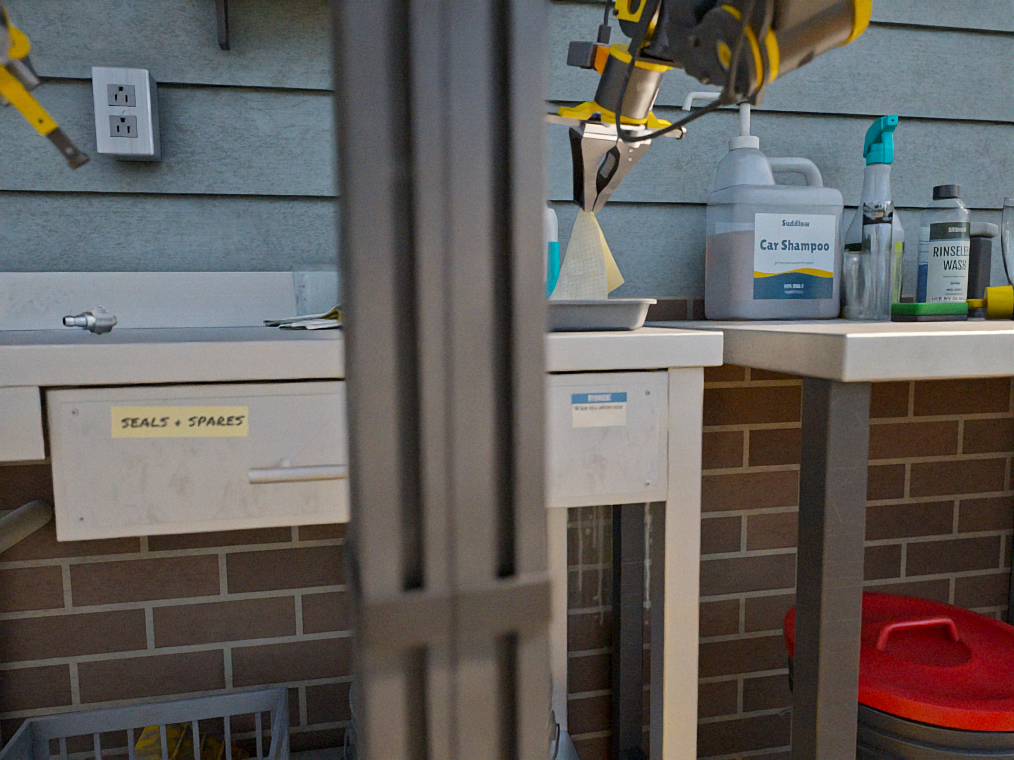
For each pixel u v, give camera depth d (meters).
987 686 0.806
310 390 0.560
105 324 0.676
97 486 0.535
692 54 0.498
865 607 1.020
